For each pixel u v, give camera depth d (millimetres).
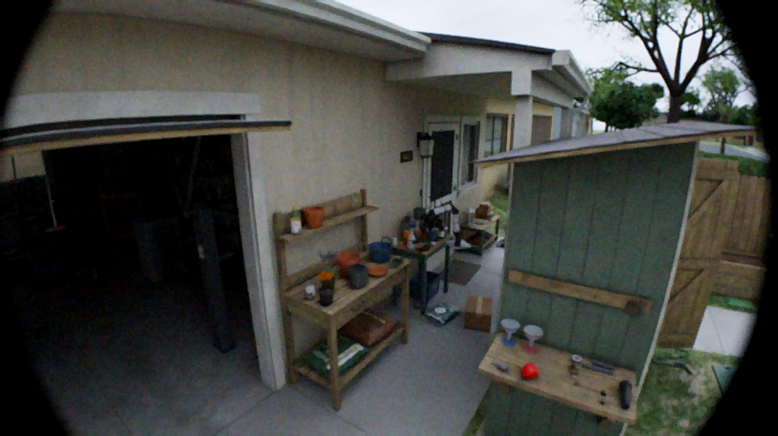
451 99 4569
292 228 2357
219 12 1558
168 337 3239
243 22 1759
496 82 3376
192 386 2612
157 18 1549
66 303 3727
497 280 4463
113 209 6300
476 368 2860
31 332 3040
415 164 3990
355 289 2502
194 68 1792
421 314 3679
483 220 5604
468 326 3414
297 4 1666
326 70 2619
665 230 1400
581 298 1655
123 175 6380
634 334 1551
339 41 2312
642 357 1544
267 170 2300
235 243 5179
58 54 1248
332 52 2643
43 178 5200
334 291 2484
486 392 2591
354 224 3179
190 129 1387
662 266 1431
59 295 3900
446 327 3462
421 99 3899
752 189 3717
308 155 2589
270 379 2590
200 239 2824
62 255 4728
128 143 6374
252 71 2096
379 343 2913
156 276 4346
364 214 3153
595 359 1684
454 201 5089
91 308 3669
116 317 3527
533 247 1768
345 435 2220
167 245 4442
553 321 1782
